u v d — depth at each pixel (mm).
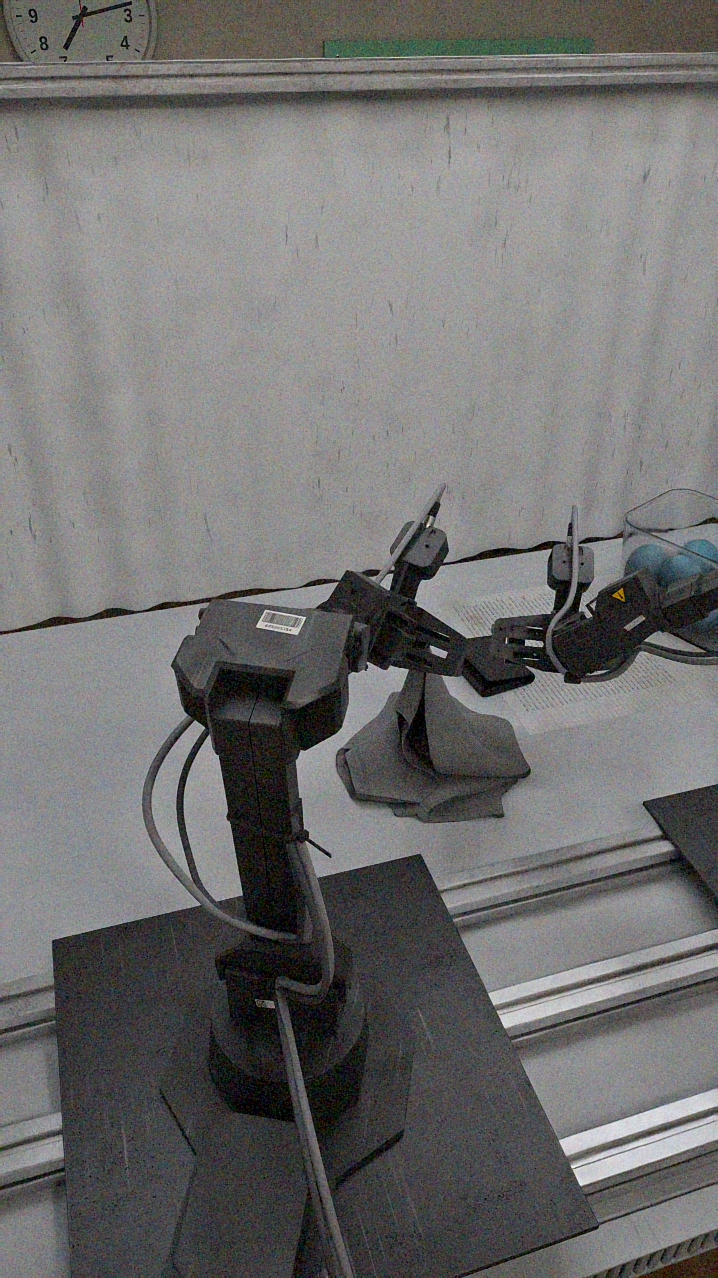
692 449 1592
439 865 1041
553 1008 854
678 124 1277
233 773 550
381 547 1529
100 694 1282
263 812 570
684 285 1428
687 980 886
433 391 1396
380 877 968
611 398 1500
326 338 1301
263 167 1152
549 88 1209
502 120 1211
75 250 1144
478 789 1113
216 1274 625
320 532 1479
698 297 1443
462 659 935
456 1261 680
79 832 1077
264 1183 672
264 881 623
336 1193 717
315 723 535
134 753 1186
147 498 1362
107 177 1115
